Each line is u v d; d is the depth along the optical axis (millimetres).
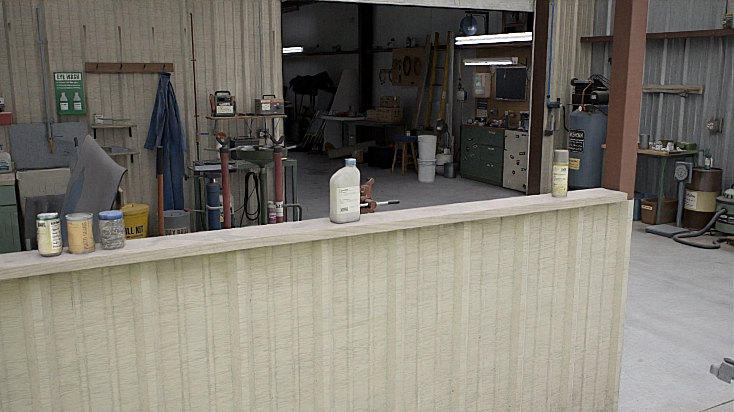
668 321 4743
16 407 1973
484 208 2640
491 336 2806
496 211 2641
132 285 2068
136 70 6367
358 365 2517
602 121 8425
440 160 11227
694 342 4377
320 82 15724
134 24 6331
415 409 2681
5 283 1903
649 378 3865
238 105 6933
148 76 6469
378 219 2444
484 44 10757
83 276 1999
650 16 8197
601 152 8507
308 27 17539
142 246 2066
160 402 2163
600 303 3087
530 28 9947
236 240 2155
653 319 4781
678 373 3929
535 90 8957
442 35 12152
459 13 11620
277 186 4400
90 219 1987
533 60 8941
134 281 2064
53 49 6040
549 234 2863
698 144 7737
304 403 2434
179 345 2174
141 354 2108
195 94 6653
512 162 9795
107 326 2054
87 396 2060
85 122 6248
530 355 2933
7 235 5596
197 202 6784
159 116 6423
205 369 2232
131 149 6461
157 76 6488
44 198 5611
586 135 8469
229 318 2240
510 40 10001
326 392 2442
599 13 8900
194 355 2205
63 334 2001
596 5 8933
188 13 6544
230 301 2227
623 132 2972
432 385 2702
